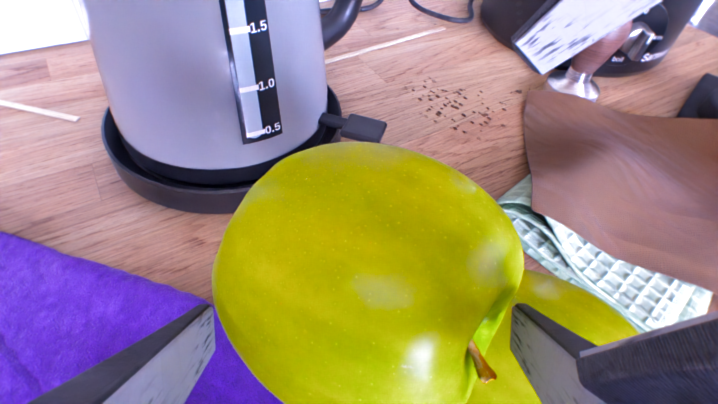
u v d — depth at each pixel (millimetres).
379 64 443
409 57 458
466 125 384
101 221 277
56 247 261
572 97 408
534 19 123
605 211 296
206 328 123
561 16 120
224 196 276
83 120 343
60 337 220
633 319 256
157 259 262
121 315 228
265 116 260
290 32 242
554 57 128
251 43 228
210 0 207
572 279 275
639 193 312
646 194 314
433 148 358
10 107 345
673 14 416
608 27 120
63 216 277
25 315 226
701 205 326
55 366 211
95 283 237
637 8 115
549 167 313
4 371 209
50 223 273
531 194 286
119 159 287
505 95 424
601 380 53
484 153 359
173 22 210
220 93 239
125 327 225
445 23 523
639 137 392
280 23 234
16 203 281
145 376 89
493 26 500
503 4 476
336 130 326
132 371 87
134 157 290
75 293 234
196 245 271
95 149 322
